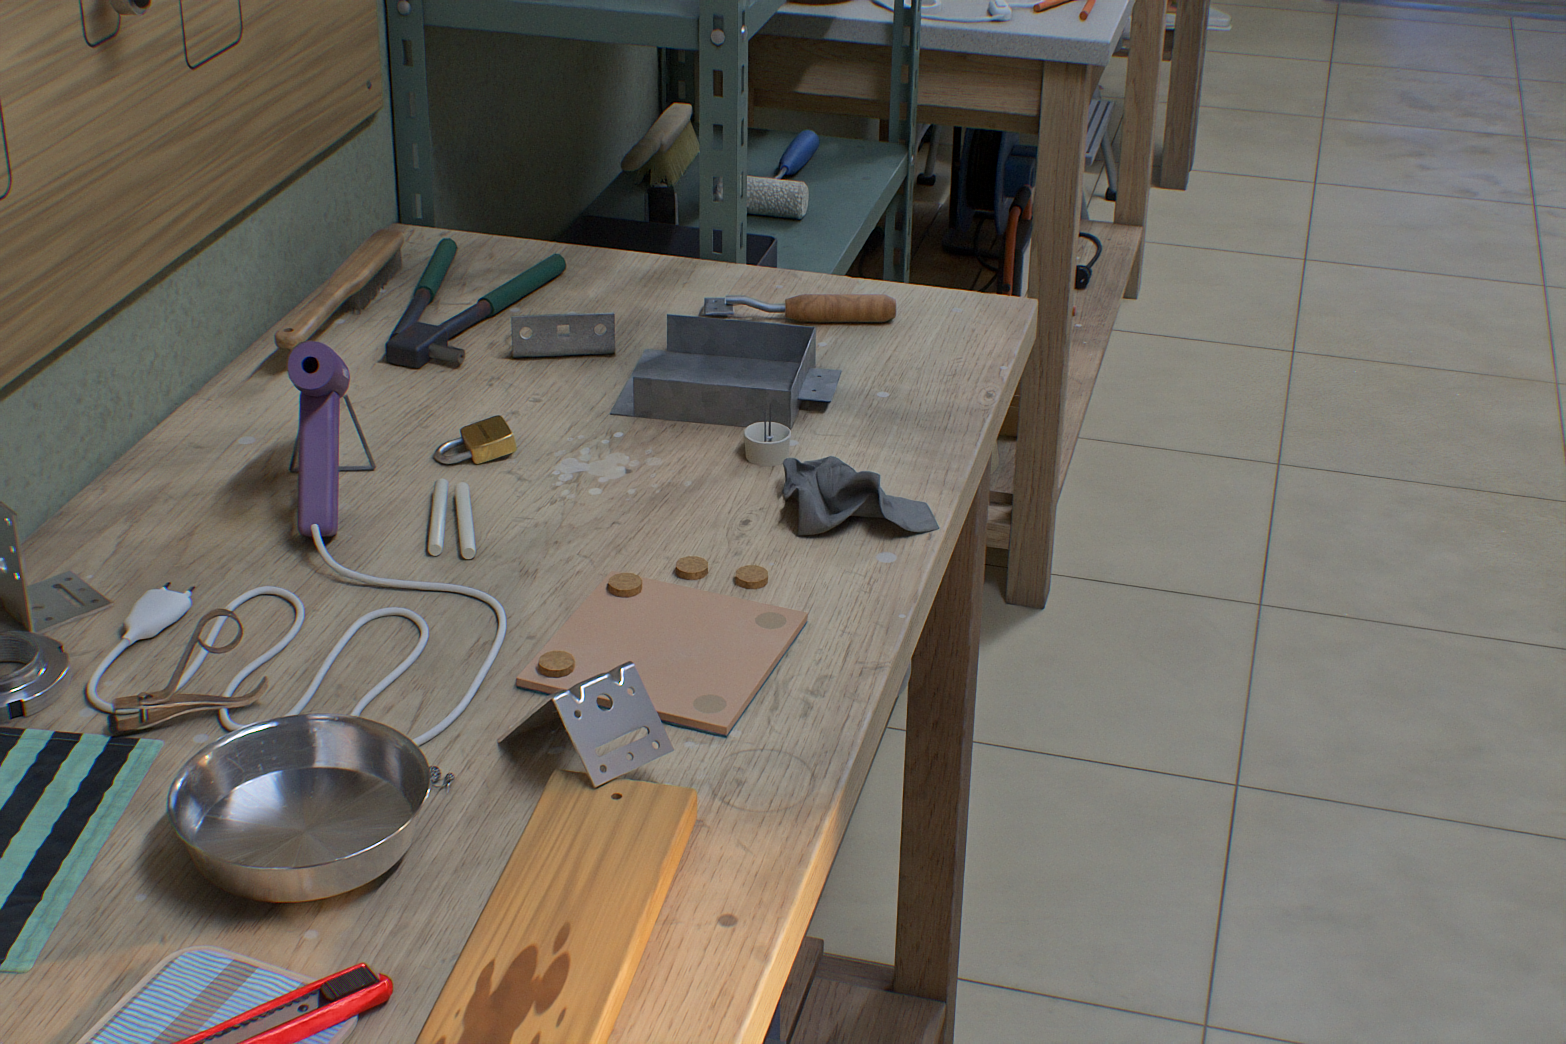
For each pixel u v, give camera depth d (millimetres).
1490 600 3329
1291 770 2927
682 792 1293
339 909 1229
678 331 1890
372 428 1763
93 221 1618
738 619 1495
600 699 1408
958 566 2060
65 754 1355
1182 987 2540
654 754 1320
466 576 1557
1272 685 3111
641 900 1204
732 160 2063
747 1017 1156
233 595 1529
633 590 1518
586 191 2746
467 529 1595
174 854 1271
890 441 1756
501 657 1463
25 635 1435
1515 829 2819
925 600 1572
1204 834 2799
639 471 1703
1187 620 3264
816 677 1447
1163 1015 2497
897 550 1599
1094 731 3002
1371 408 3919
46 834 1284
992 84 2977
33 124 1527
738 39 2013
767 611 1505
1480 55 5857
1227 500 3602
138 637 1469
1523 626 3263
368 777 1319
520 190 2517
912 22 2888
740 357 1890
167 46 1689
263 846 1258
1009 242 3654
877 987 2332
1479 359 4114
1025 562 3258
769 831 1298
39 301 1562
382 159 2135
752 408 1765
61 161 1566
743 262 2135
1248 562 3421
